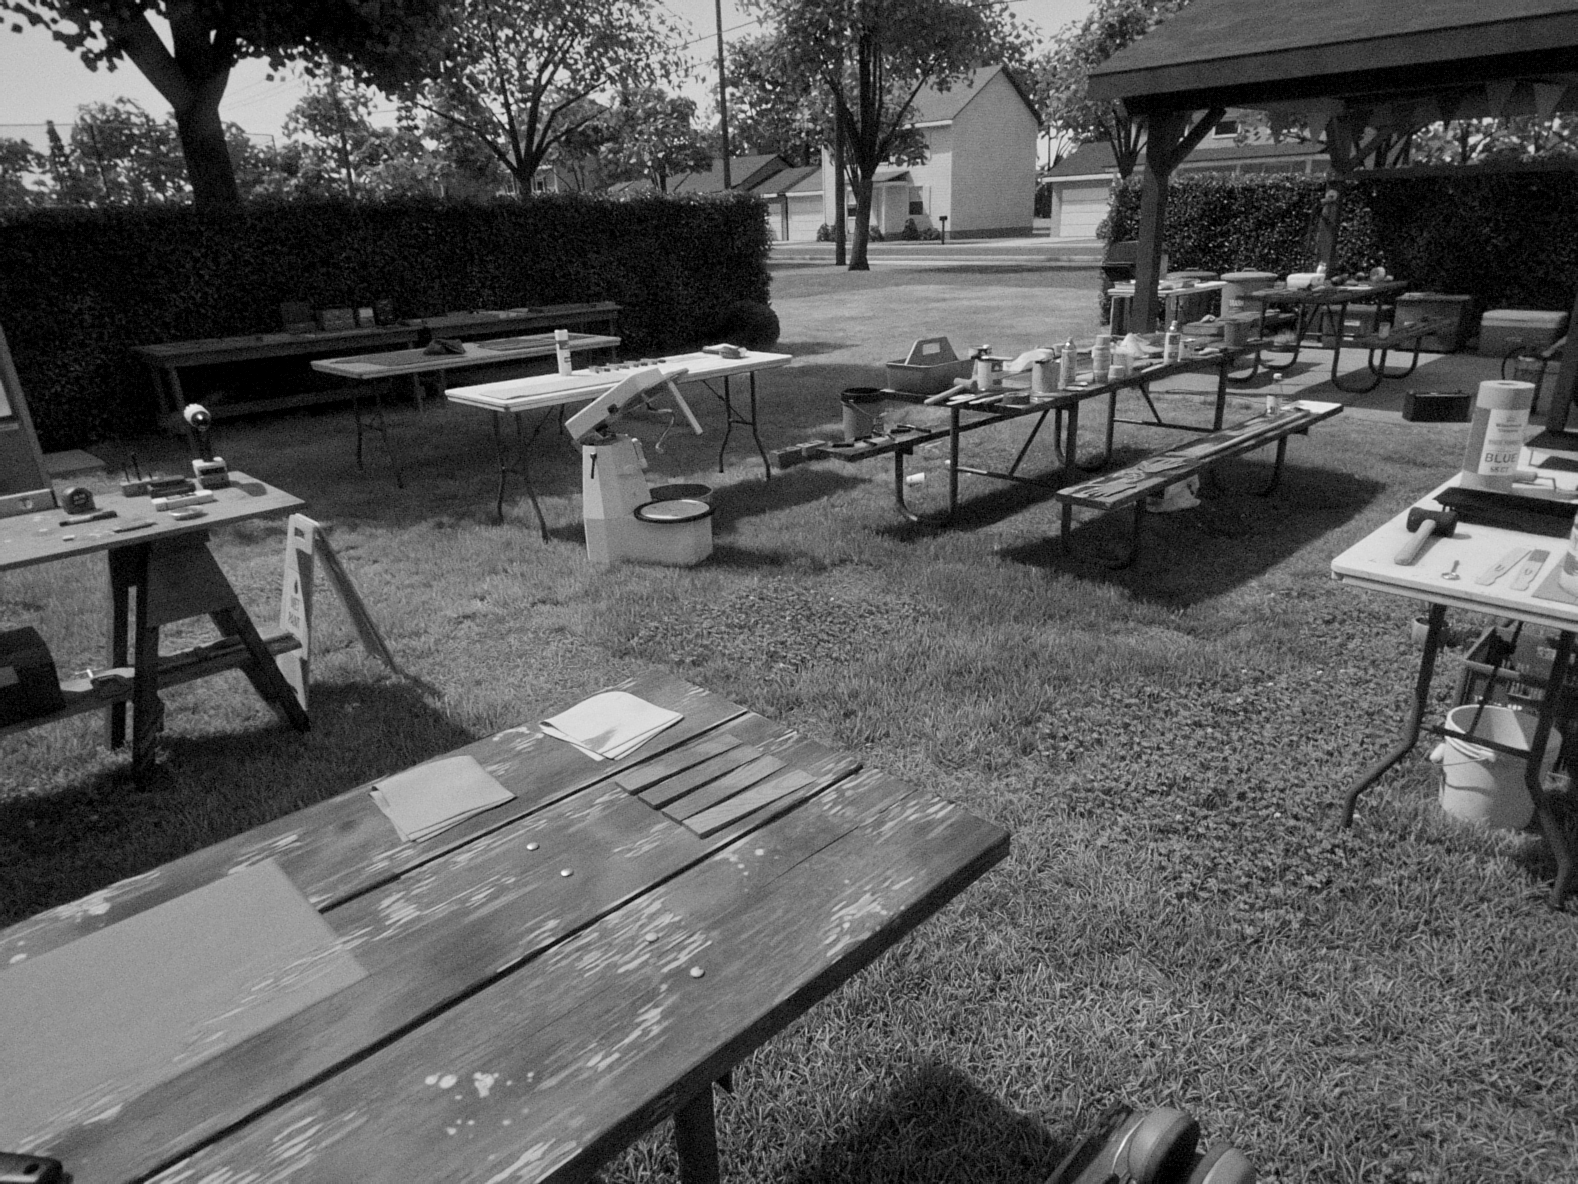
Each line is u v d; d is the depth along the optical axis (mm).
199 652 3064
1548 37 5570
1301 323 8925
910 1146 1626
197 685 3513
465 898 1154
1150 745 2856
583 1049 986
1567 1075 1762
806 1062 1849
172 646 3890
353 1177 818
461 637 3867
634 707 1570
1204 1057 1836
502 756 1460
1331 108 9657
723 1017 968
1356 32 6303
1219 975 2045
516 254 9507
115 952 1087
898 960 2118
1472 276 10017
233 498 2959
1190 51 7118
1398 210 10312
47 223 7010
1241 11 7584
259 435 7675
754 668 3401
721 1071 943
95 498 3018
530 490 4874
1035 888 2312
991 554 4476
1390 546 2254
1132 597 3986
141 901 1170
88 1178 826
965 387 4190
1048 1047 1860
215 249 7732
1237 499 5188
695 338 11220
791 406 8044
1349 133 10048
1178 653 3455
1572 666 2835
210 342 7508
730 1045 944
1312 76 6755
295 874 1208
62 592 4398
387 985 1025
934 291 19205
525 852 1235
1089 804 2580
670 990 1005
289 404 8174
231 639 3144
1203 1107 1726
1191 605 3807
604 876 1184
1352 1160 1592
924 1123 1700
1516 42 5673
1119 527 4901
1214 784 2635
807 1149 1647
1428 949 2090
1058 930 2148
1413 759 2769
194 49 7736
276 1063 983
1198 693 3206
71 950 1092
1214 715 2986
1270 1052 1836
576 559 4543
